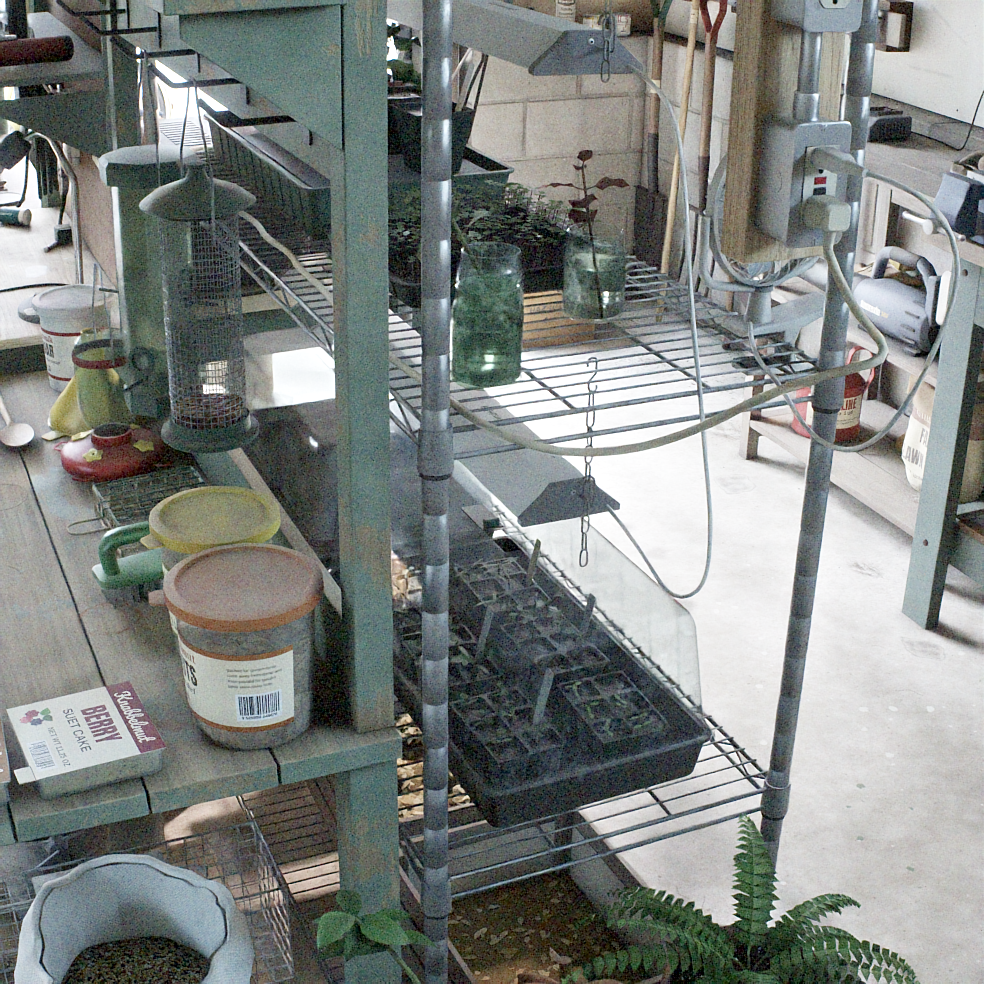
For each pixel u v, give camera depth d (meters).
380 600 1.366
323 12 1.126
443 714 1.428
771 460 4.072
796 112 1.191
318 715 1.447
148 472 1.931
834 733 2.885
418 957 2.015
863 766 2.784
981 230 2.796
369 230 1.216
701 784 2.732
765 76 1.194
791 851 2.553
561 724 1.787
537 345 4.857
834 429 1.491
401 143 1.938
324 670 1.521
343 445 1.305
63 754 1.322
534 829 2.165
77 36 2.538
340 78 1.154
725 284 1.503
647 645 3.182
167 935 1.736
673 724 1.735
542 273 1.639
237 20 1.101
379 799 1.452
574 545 3.597
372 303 1.244
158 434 2.062
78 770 1.311
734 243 1.265
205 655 1.343
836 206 1.178
